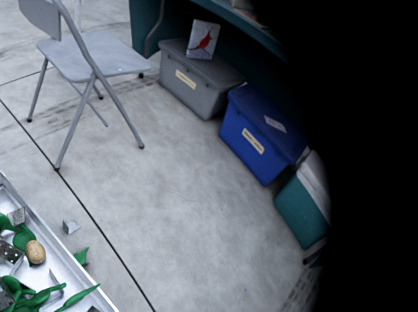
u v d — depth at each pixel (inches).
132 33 53.18
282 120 36.04
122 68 34.95
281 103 42.40
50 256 24.66
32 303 20.95
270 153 36.53
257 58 43.10
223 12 27.78
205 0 29.42
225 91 42.24
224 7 27.12
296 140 33.21
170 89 56.97
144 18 50.68
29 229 25.87
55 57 37.51
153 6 48.72
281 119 36.19
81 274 22.58
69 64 36.20
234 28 44.56
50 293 21.17
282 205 37.32
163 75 56.32
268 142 35.93
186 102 54.21
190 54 45.94
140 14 49.71
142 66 35.08
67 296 22.72
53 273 23.86
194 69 44.96
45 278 23.73
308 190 29.33
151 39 55.09
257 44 40.65
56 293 22.96
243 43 44.72
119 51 37.57
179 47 49.28
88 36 40.74
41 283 23.55
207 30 39.83
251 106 38.25
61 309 21.63
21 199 25.93
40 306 22.18
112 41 39.46
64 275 23.66
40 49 39.31
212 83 42.43
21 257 23.23
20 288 22.30
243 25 25.75
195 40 42.56
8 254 23.37
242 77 43.09
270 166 37.82
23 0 30.68
